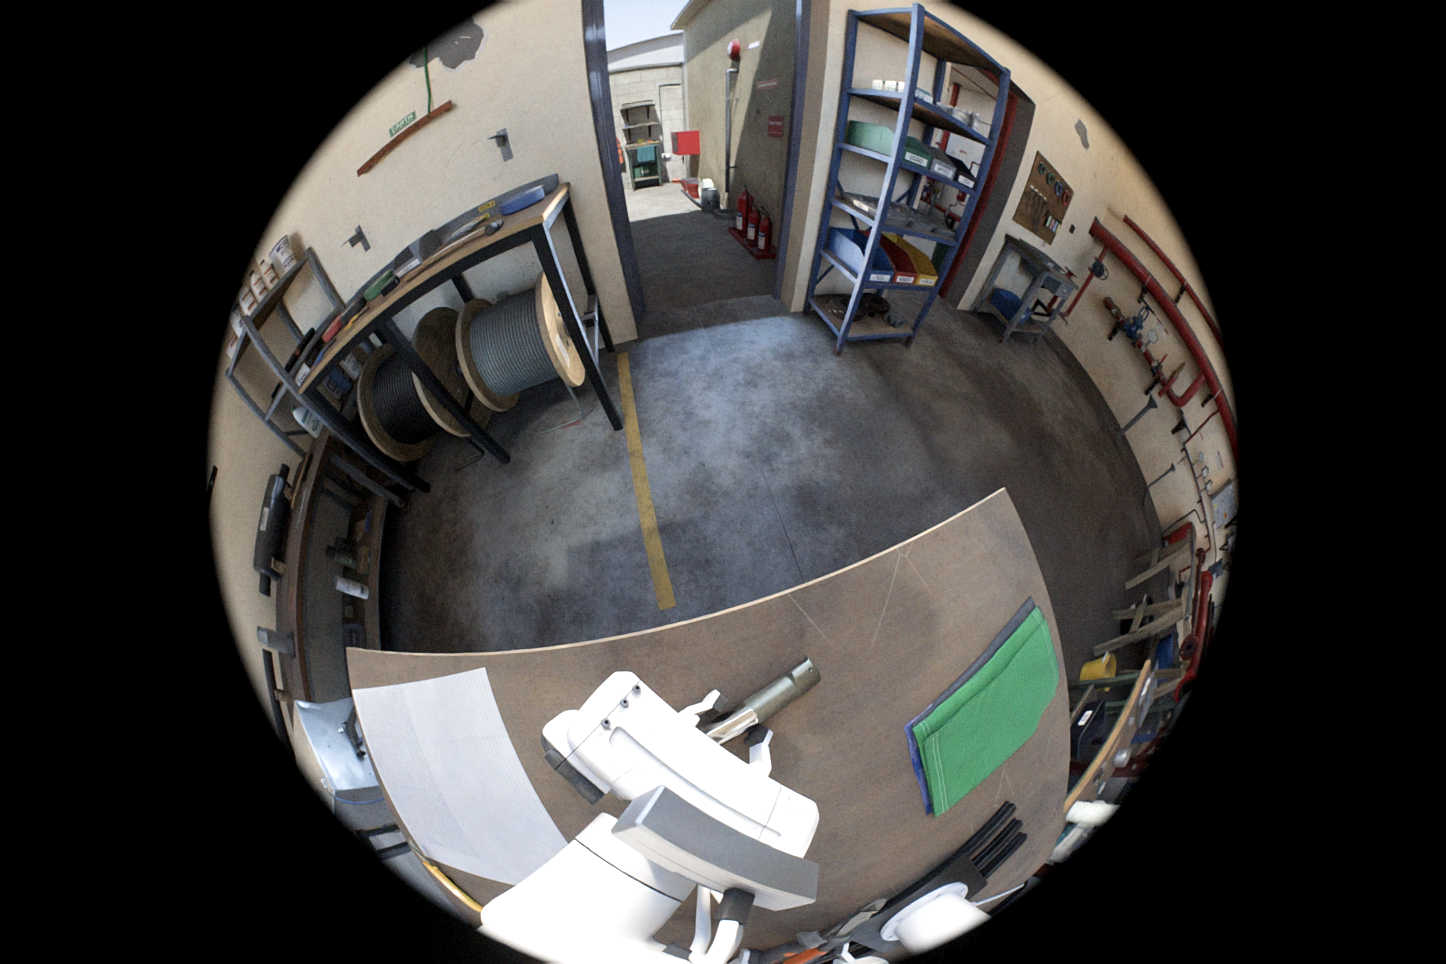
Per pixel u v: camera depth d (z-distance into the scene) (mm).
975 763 151
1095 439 1370
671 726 164
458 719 185
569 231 918
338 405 638
